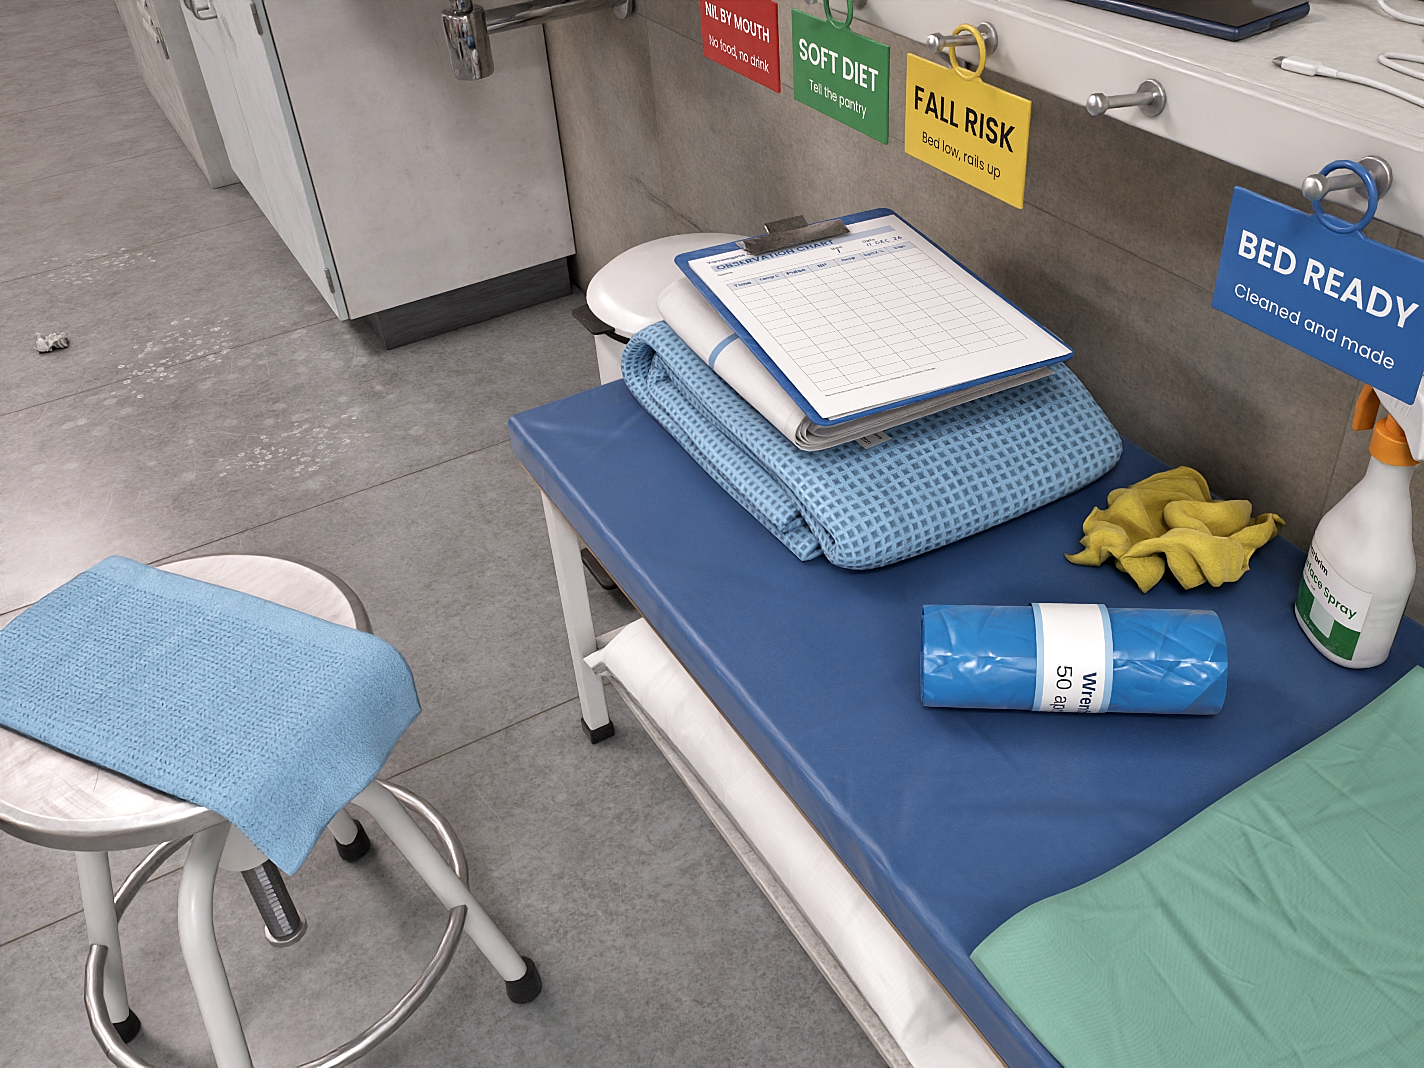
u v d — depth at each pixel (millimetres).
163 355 2359
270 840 861
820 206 1557
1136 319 1141
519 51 2151
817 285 1101
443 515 1897
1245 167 717
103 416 2195
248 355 2337
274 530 1895
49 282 2649
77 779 886
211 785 860
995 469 1046
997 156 874
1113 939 732
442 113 2140
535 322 2366
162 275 2640
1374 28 763
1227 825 791
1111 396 1207
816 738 888
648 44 1821
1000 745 873
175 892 1375
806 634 974
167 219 2878
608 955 1277
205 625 994
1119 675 845
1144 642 846
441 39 2076
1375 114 656
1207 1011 697
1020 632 859
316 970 1286
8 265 2732
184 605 1015
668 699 1233
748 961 1261
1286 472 1049
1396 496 841
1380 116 653
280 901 1128
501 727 1540
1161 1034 684
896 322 1041
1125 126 1071
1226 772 841
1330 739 842
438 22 2060
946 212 1335
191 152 3169
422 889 1357
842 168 1483
